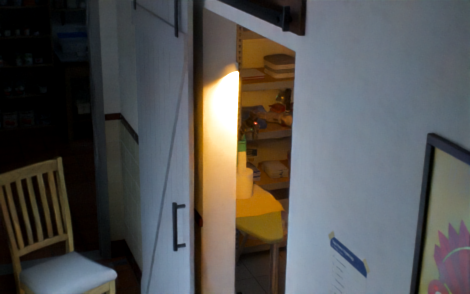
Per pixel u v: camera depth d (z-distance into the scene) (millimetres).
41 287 3914
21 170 4084
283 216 4046
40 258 5207
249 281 4942
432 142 1596
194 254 3532
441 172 1593
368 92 1861
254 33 4603
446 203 1588
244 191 4051
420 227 1676
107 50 4728
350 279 2062
